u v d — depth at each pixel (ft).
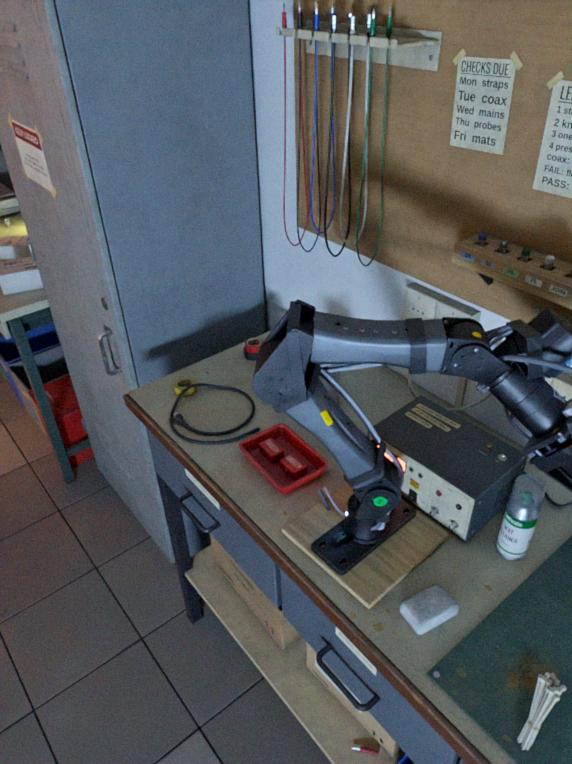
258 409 4.240
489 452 3.301
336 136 4.018
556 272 2.972
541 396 2.510
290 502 3.521
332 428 2.727
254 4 4.227
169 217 4.555
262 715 5.371
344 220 4.284
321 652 3.210
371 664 2.937
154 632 6.056
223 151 4.590
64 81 3.673
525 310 3.381
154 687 5.602
